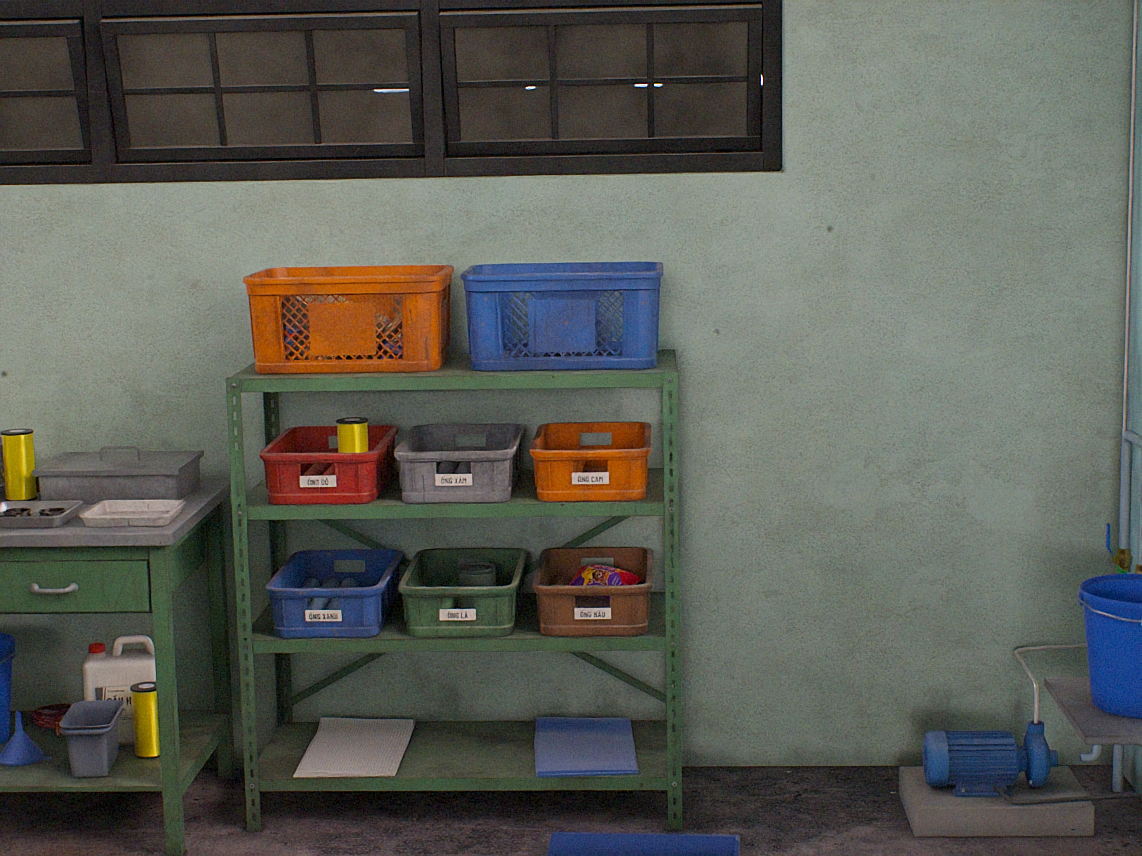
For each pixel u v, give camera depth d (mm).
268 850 4691
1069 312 4999
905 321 5021
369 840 4744
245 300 5089
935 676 5169
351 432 4742
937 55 4910
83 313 5114
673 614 4681
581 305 4636
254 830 4817
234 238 5064
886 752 5209
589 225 5018
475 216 5027
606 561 5159
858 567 5131
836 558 5130
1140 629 4003
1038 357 5021
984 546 5107
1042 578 5114
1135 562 4954
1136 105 4887
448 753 4959
